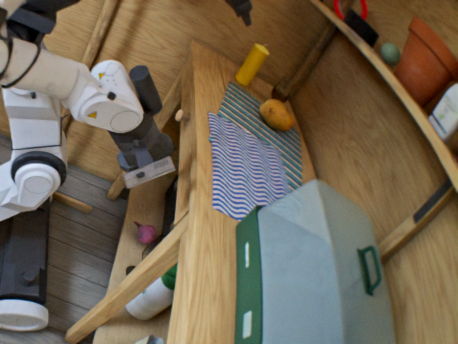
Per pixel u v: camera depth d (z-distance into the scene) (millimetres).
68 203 1643
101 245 1559
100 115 562
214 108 892
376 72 695
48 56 524
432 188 416
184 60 1297
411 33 384
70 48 1419
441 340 255
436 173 411
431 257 367
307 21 1003
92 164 1787
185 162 835
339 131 837
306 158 902
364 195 654
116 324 1084
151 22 1242
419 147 483
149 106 618
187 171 796
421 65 368
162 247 754
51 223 1567
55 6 577
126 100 556
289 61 1132
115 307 948
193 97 913
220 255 562
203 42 1222
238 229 597
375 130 667
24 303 1089
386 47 533
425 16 467
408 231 440
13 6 419
